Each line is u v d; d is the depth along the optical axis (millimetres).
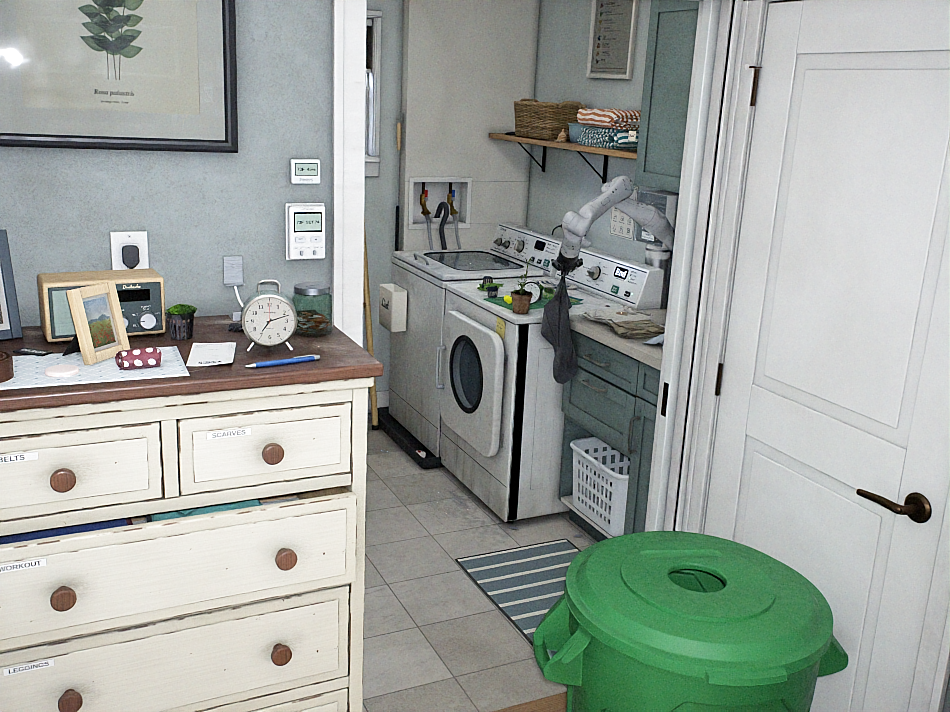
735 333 2510
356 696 1899
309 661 1824
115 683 1665
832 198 2181
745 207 2440
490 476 4059
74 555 1535
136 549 1576
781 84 2297
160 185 1908
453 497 4251
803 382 2305
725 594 2053
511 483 3931
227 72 1886
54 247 1854
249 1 1890
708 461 2644
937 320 1954
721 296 2527
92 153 1839
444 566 3636
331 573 1748
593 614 2016
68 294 1586
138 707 1696
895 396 2064
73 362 1626
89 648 1631
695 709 1915
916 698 2059
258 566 1681
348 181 2059
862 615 2197
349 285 2123
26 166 1797
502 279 4498
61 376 1544
